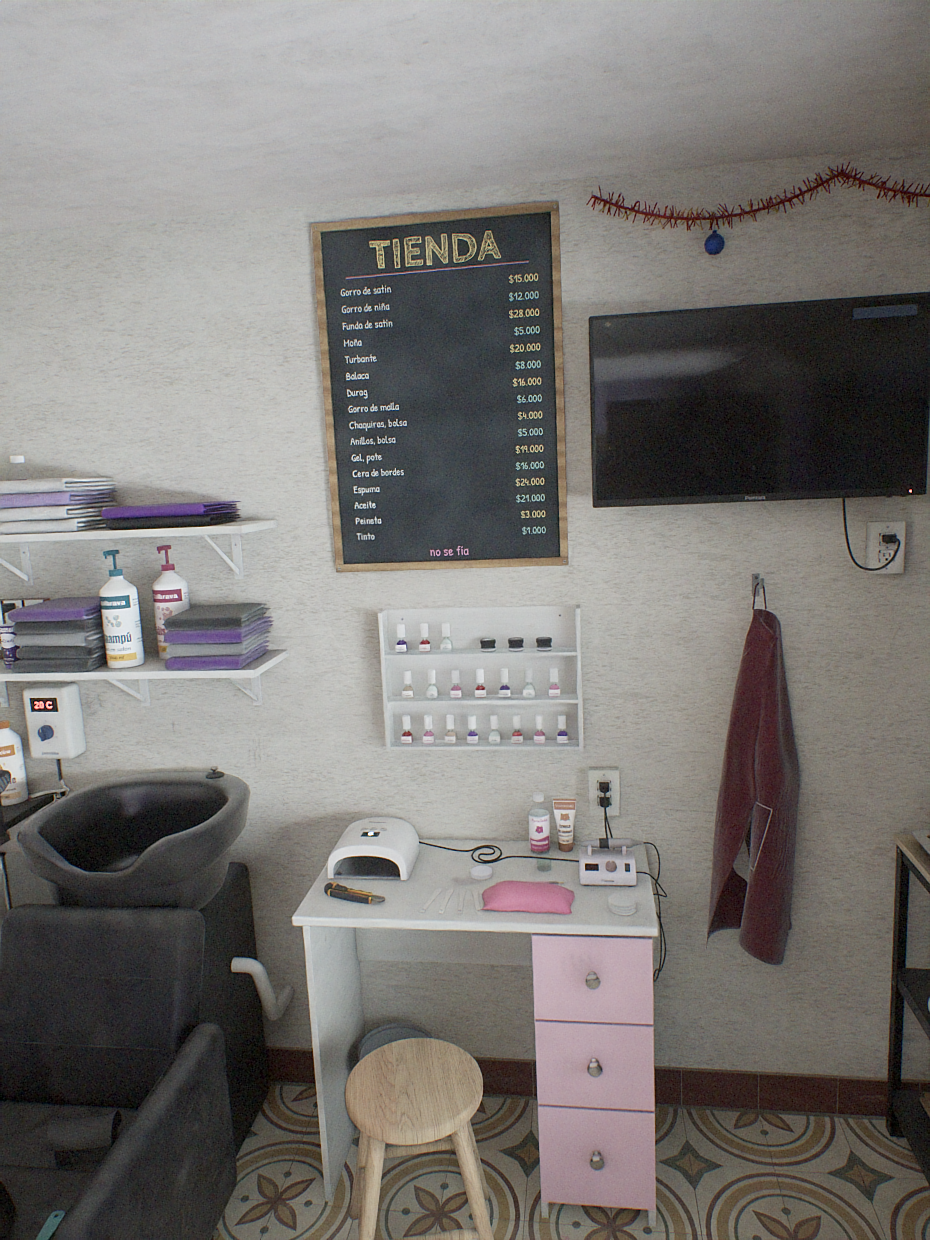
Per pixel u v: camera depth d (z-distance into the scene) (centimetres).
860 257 190.1
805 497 191.7
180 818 222.5
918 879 194.9
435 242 201.3
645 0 122.2
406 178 190.4
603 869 196.6
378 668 221.9
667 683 212.1
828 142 180.7
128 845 222.9
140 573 226.6
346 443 212.3
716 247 188.9
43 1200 155.7
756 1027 224.2
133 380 217.9
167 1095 158.8
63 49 128.1
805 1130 220.1
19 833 195.3
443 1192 206.5
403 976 235.9
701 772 214.7
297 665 224.8
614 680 213.9
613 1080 187.4
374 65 137.6
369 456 212.1
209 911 206.5
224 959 213.1
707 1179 206.5
